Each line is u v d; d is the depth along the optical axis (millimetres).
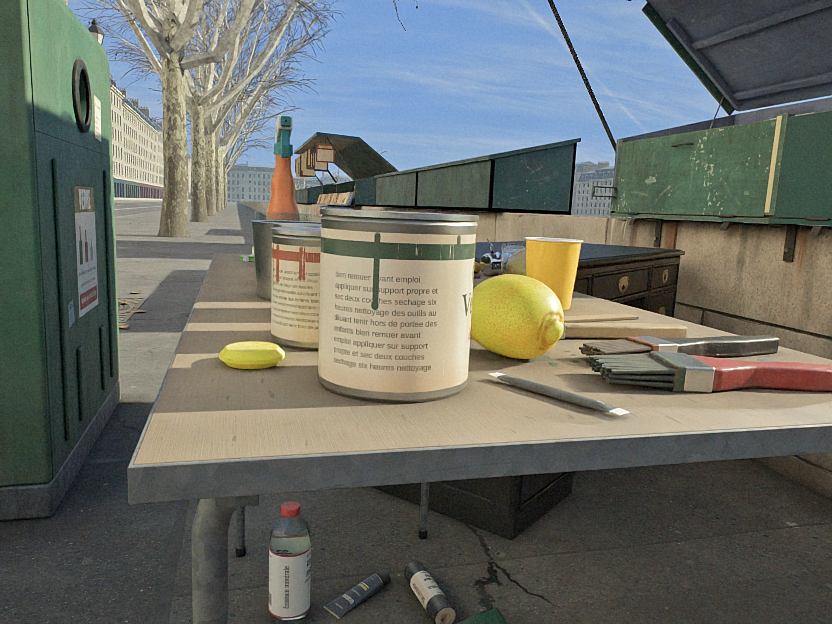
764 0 2590
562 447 365
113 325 2596
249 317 705
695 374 471
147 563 1576
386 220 397
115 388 2701
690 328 758
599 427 388
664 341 573
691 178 2618
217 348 551
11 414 1702
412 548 1698
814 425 412
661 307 2595
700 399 458
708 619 1451
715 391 482
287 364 507
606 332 664
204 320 676
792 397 474
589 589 1547
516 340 526
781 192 2188
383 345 410
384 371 412
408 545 1712
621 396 457
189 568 1562
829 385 491
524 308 522
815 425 412
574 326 657
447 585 1538
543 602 1487
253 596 1462
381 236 399
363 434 358
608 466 375
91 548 1632
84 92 2180
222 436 346
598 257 1974
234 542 1690
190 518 1807
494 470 356
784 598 1546
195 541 362
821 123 2038
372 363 413
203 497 315
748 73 3000
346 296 414
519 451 358
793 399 469
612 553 1717
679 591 1555
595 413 415
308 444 340
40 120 1676
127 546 1649
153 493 309
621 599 1512
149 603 1422
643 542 1783
